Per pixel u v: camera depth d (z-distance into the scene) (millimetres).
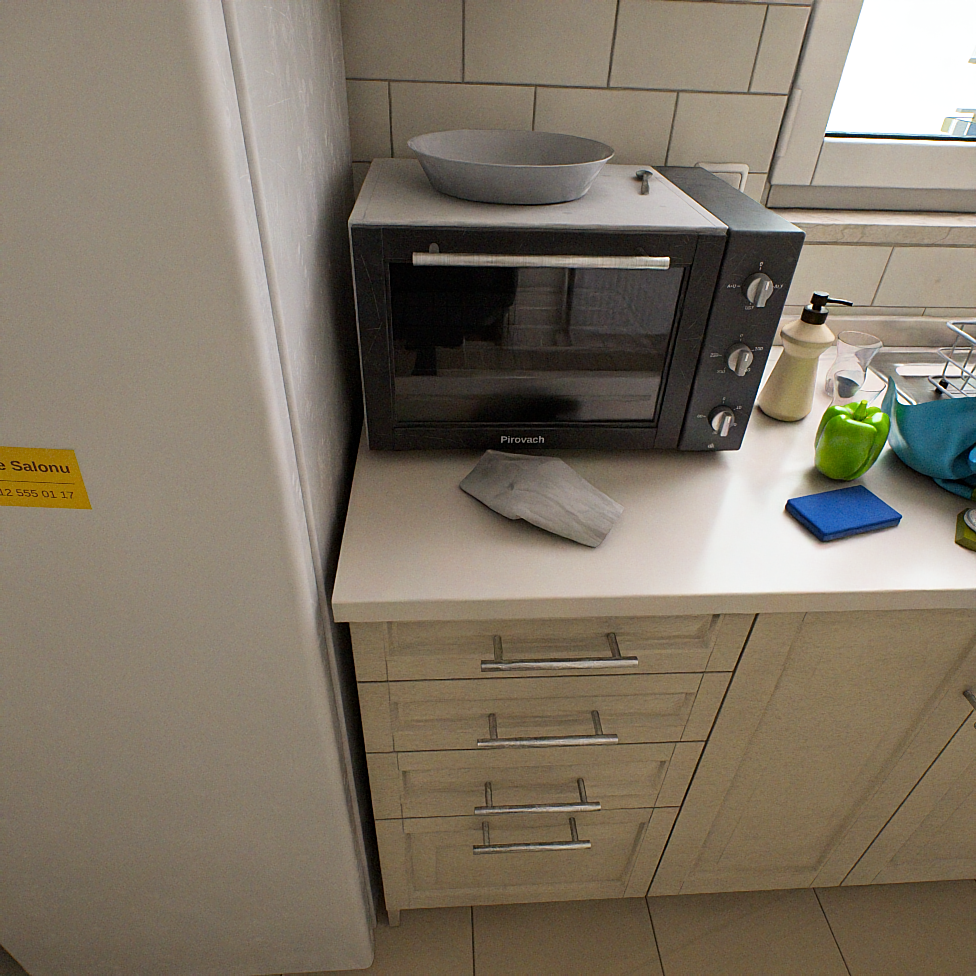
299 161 580
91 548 550
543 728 844
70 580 569
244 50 417
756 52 920
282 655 642
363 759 1007
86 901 913
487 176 696
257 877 903
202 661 640
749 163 1003
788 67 931
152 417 482
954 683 841
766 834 1052
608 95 938
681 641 771
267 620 612
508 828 1002
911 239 1087
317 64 670
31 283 421
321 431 675
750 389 790
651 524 744
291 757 743
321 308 681
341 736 832
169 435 492
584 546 710
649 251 684
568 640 754
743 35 905
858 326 1147
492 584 658
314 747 734
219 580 579
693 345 749
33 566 557
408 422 793
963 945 1224
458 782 906
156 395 472
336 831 844
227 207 403
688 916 1246
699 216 720
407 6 864
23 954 1000
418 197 743
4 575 561
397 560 681
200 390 472
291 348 542
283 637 627
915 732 905
